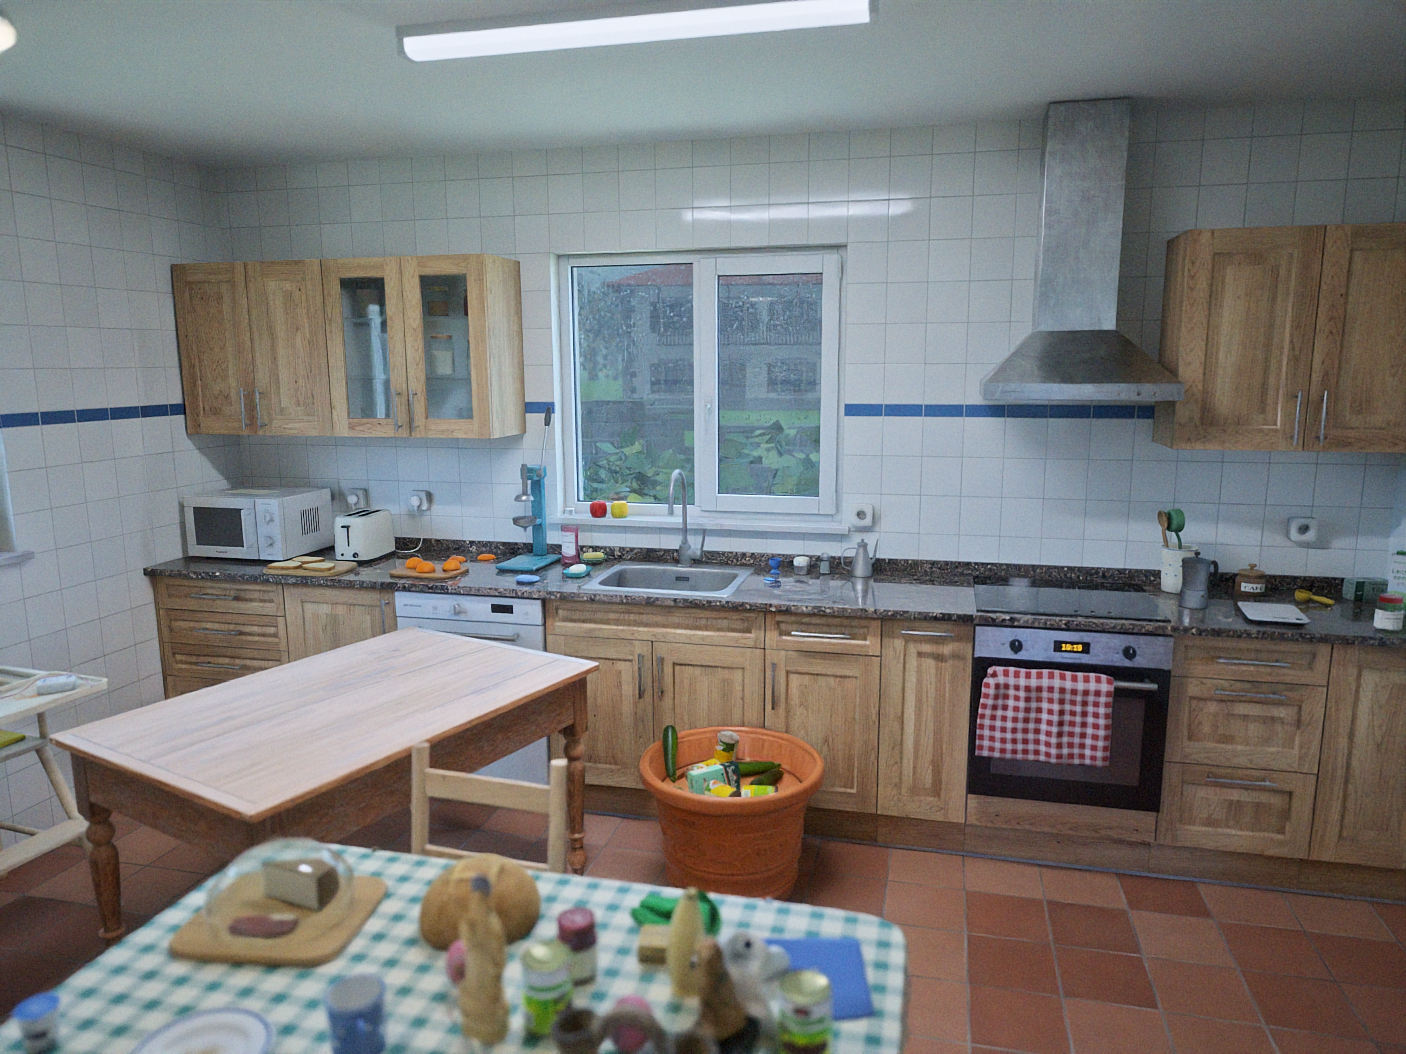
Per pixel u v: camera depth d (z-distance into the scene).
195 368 4.043
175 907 1.753
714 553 3.961
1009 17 2.400
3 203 3.294
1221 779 3.053
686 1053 1.107
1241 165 3.294
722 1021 1.356
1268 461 3.429
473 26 2.391
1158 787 3.103
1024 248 3.502
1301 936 2.920
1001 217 3.503
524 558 3.964
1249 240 3.036
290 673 3.001
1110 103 3.148
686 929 1.477
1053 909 3.070
